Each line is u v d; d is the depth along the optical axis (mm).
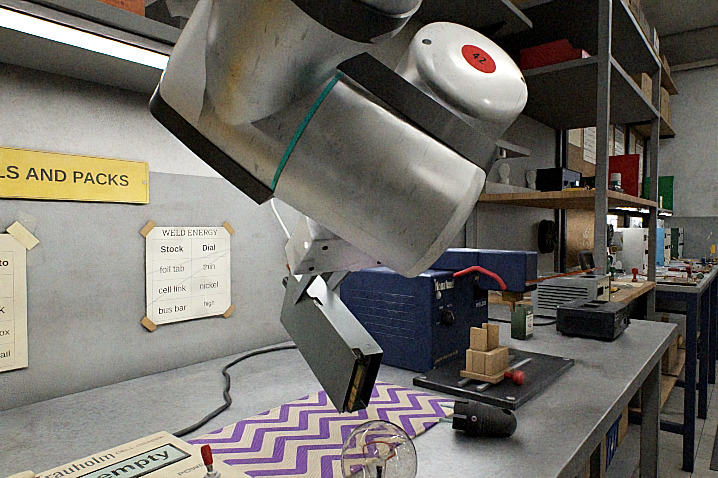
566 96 1805
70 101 725
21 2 469
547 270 2381
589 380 805
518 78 360
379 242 311
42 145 698
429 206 294
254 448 547
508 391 715
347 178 293
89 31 520
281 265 1057
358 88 305
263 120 288
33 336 695
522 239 2113
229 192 948
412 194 293
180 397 718
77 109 733
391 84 309
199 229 894
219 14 253
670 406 2965
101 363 768
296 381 794
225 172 321
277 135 290
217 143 305
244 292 982
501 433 574
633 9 2610
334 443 561
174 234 856
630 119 2187
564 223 2491
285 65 257
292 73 264
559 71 1515
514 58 2038
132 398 713
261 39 244
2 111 660
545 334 1148
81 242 741
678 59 4189
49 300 709
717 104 4023
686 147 4166
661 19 3910
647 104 1921
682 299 2175
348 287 939
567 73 1534
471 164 308
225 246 939
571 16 1620
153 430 602
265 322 1026
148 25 560
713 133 4045
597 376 827
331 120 289
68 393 732
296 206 324
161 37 573
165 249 843
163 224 844
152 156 825
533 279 830
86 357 751
